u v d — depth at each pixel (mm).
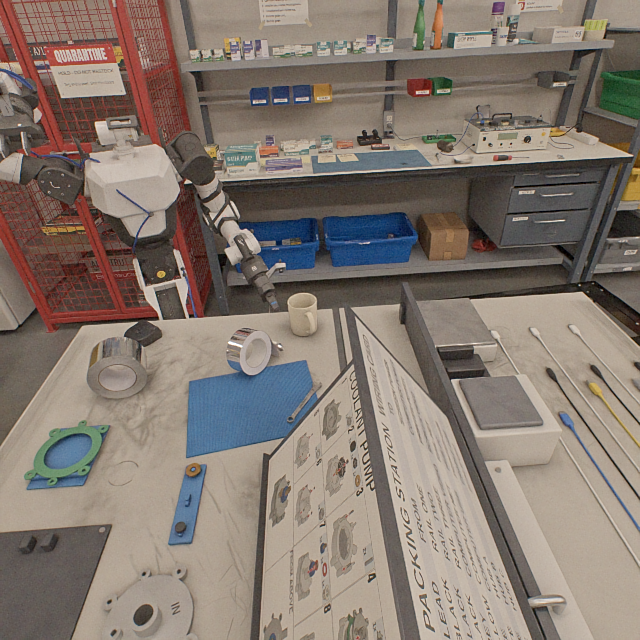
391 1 2406
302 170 2296
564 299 1273
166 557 709
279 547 657
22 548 709
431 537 428
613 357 1057
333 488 595
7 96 1011
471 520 570
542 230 2588
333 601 494
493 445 776
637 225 2992
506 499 683
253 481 818
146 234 1485
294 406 965
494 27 2418
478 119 2546
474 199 2981
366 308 1280
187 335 1209
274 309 1494
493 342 1033
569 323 1177
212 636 615
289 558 618
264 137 2847
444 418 771
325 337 1174
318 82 2677
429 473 532
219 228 1680
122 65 2094
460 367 921
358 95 2650
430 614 342
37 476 831
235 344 1002
